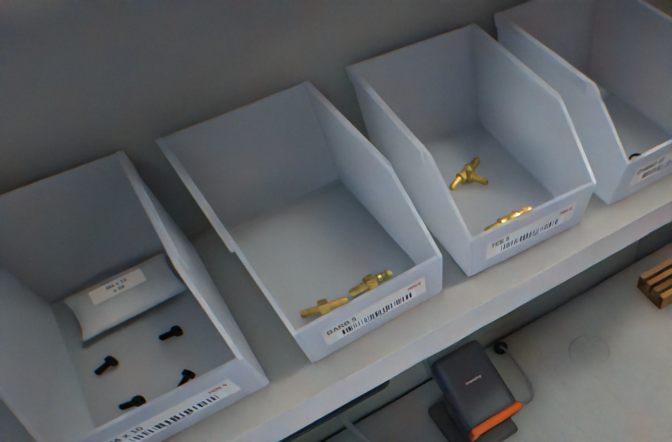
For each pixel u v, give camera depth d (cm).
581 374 73.2
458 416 57.1
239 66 32.2
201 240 37.6
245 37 31.3
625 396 71.4
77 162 30.9
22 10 25.3
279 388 31.6
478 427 54.3
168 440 30.0
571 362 74.1
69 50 27.3
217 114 33.4
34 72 27.1
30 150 29.3
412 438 68.6
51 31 26.4
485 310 35.4
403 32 36.4
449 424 67.8
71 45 27.2
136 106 30.6
